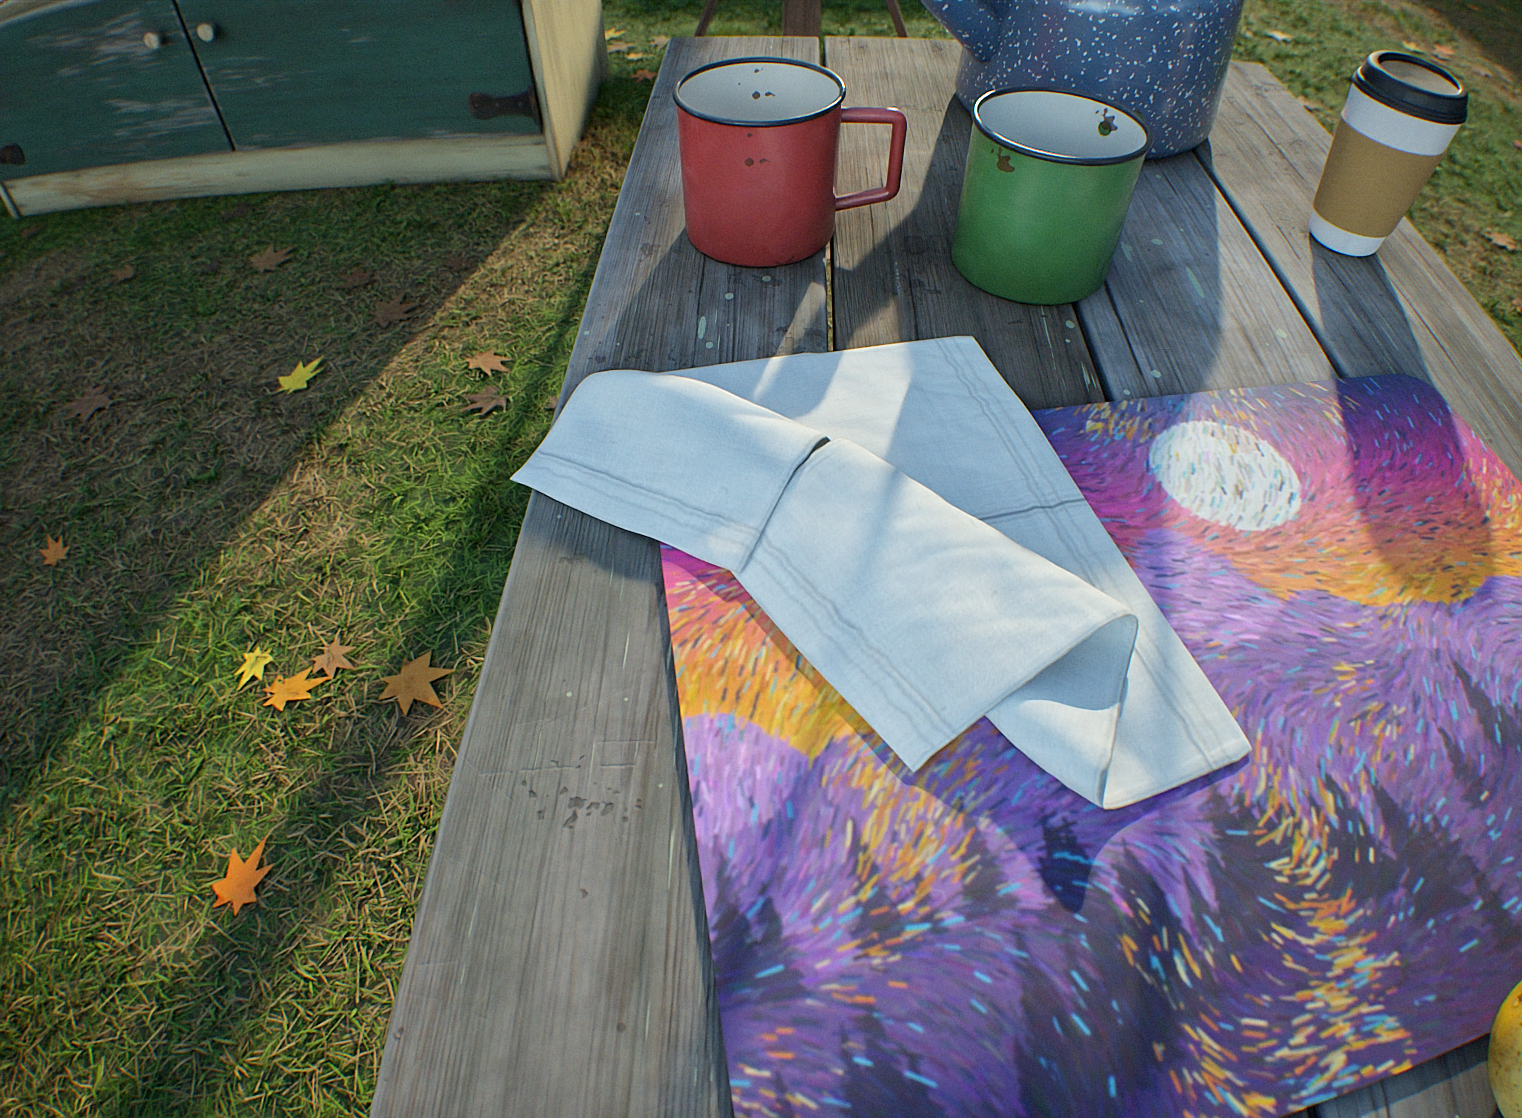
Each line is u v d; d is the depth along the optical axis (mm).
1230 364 400
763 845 253
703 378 391
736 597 311
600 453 350
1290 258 464
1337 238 461
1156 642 293
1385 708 277
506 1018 225
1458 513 334
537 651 301
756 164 406
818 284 444
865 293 438
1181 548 323
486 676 295
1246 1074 208
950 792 262
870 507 313
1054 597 282
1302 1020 216
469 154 1630
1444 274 459
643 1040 222
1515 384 395
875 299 434
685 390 344
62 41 1385
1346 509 336
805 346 410
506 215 1561
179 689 910
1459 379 396
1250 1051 212
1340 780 261
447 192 1636
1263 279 449
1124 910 238
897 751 269
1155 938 233
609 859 254
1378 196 428
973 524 306
